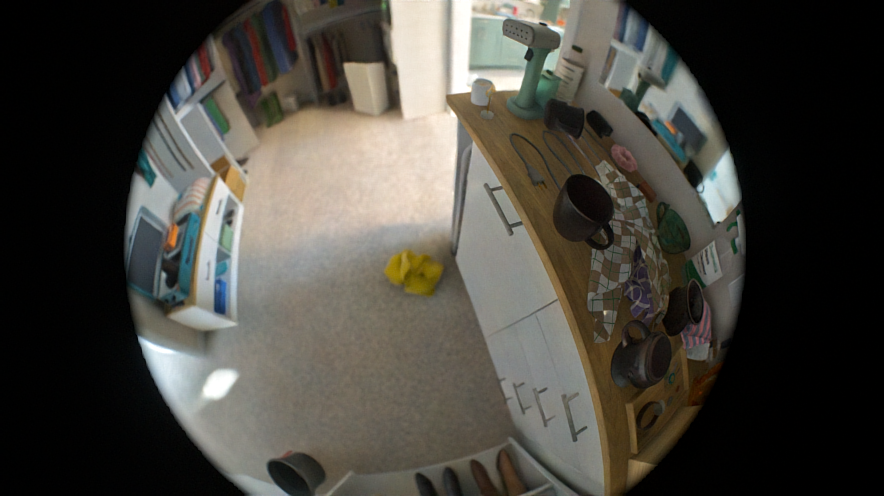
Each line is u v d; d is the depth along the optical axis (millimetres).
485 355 1147
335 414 996
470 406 1030
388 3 1002
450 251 1401
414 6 993
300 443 880
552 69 2501
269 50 1294
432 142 1807
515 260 563
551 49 365
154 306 615
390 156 1747
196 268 858
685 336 260
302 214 1541
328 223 1501
